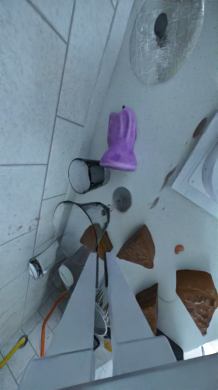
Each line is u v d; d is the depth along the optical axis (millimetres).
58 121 247
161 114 263
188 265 305
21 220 300
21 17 143
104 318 316
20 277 429
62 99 231
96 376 721
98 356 682
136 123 291
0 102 165
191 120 241
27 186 265
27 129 208
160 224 316
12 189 241
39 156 252
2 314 458
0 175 210
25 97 184
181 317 346
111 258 104
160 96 257
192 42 214
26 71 170
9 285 399
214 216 243
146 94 268
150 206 319
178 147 261
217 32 201
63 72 209
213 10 198
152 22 232
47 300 860
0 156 196
